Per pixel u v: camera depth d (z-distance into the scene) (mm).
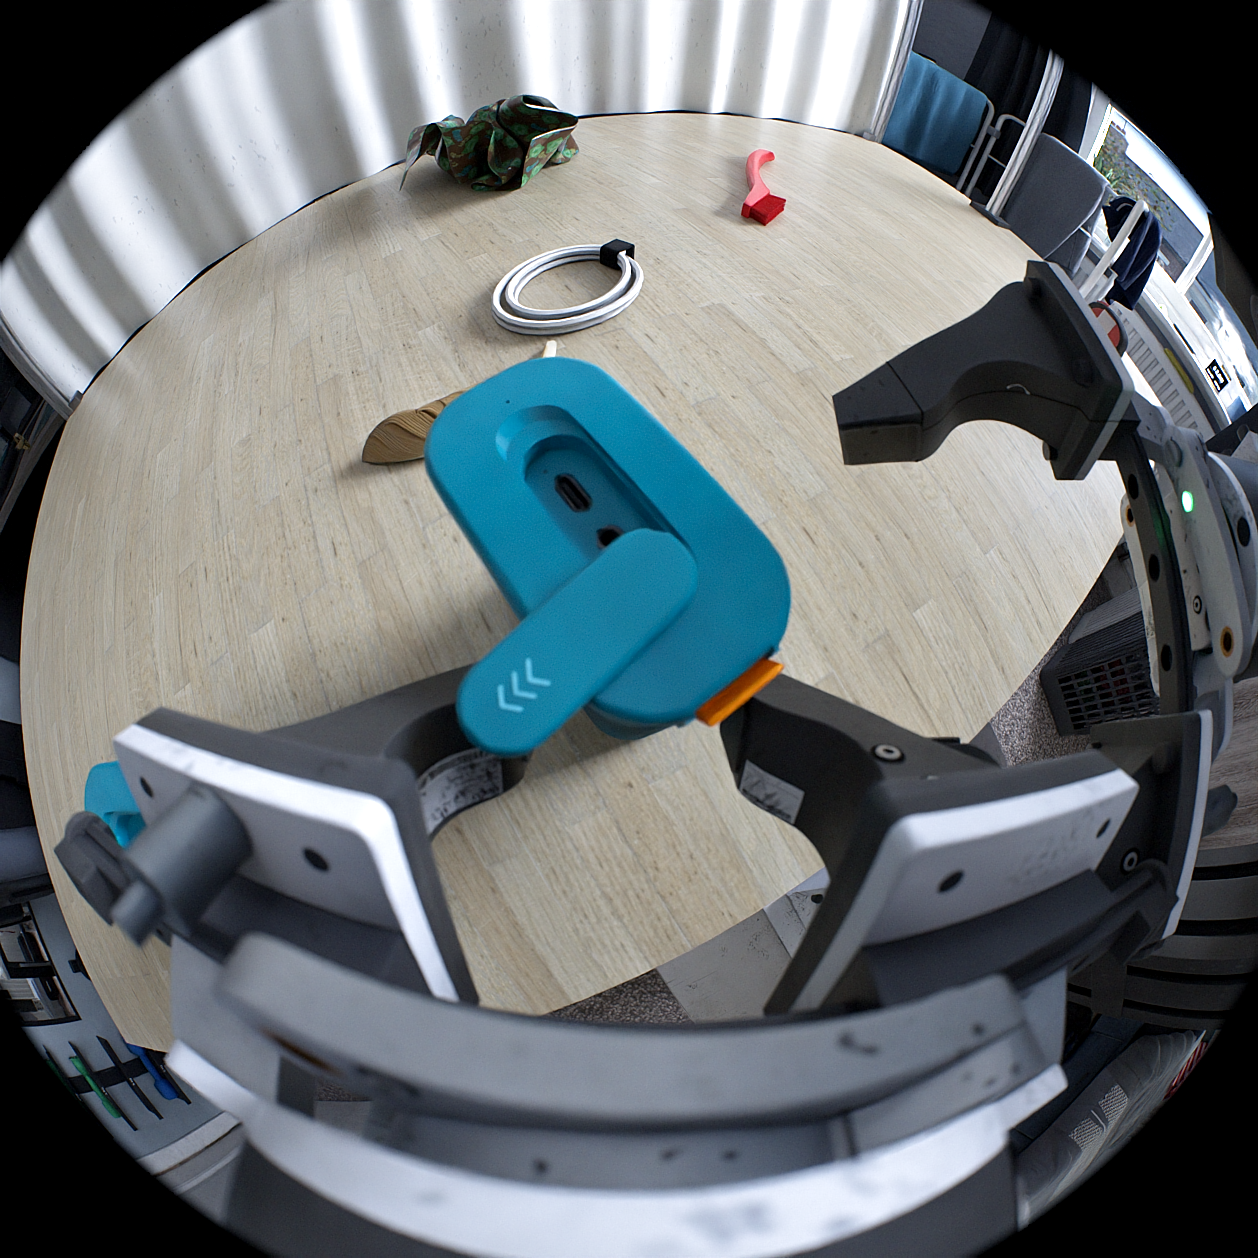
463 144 203
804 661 161
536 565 72
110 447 195
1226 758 318
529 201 248
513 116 198
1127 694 609
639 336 201
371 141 253
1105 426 56
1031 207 421
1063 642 948
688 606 71
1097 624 824
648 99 333
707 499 76
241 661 156
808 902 359
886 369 83
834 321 213
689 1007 345
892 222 274
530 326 193
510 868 141
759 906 139
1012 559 177
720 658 69
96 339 195
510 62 215
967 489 185
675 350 199
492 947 133
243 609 162
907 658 162
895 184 325
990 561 175
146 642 155
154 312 248
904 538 176
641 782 150
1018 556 177
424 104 235
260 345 209
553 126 212
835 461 185
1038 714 893
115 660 152
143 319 245
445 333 202
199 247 237
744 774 88
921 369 78
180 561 167
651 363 196
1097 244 332
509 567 72
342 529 171
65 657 149
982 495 185
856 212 271
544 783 149
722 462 182
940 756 60
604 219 238
